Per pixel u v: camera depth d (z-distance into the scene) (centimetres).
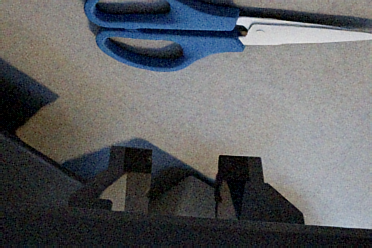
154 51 41.9
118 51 41.9
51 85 46.1
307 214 49.6
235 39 38.9
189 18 38.5
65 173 45.0
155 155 48.7
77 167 51.8
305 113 42.7
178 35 39.6
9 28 43.2
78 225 24.4
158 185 51.1
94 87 45.3
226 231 24.8
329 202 48.1
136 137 47.8
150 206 51.4
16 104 48.2
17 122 49.6
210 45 39.5
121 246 23.8
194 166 48.6
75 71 44.6
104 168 51.1
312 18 37.5
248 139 45.5
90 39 42.3
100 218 24.7
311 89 41.2
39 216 24.5
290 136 44.4
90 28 41.7
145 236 24.3
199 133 46.1
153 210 50.6
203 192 48.7
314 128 43.4
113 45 41.9
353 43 38.1
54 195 46.8
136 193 28.8
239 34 39.2
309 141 44.3
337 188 46.9
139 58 42.0
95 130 48.3
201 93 43.5
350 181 46.1
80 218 24.7
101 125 47.8
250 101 43.0
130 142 48.4
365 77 39.6
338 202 47.9
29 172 45.6
